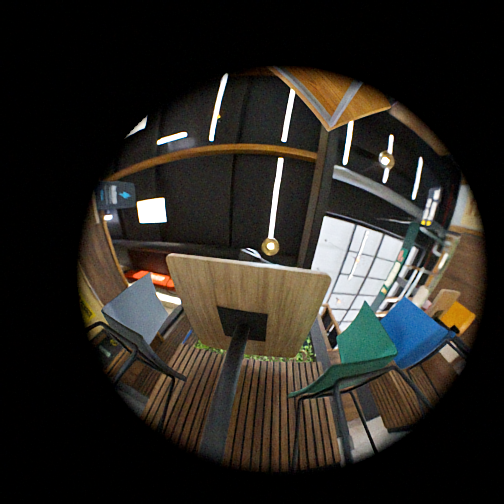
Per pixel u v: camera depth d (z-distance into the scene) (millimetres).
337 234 3971
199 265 378
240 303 461
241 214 2518
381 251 4250
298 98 1217
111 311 230
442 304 575
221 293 437
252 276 402
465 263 899
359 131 2127
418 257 4224
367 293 5324
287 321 515
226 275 399
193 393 428
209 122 1396
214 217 2512
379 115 1416
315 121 1508
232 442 261
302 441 302
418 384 468
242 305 466
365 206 3349
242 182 2179
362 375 234
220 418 178
